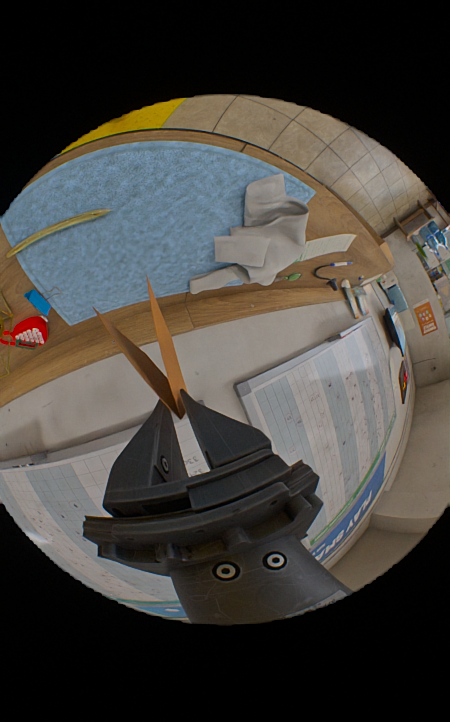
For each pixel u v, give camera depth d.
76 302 0.176
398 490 0.568
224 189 0.118
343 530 0.380
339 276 0.529
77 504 0.152
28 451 0.136
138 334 0.309
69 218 0.058
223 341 0.393
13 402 0.145
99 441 0.227
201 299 0.380
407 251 1.100
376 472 0.551
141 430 0.067
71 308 0.179
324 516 0.351
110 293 0.210
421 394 1.419
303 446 0.384
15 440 0.117
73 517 0.126
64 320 0.193
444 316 0.851
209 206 0.139
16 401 0.153
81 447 0.207
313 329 0.531
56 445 0.190
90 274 0.151
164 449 0.063
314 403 0.431
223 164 0.081
